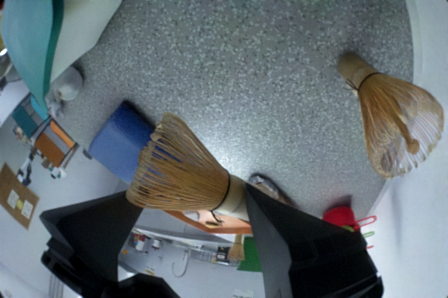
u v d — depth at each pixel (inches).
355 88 3.42
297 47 4.50
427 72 2.33
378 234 10.63
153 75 6.16
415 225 4.25
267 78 5.63
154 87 6.63
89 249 2.23
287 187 11.08
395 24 2.29
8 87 21.82
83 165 75.44
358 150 7.26
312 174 9.51
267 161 9.24
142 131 7.86
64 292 32.66
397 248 5.95
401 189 6.69
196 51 5.23
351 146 7.18
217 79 6.01
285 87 5.75
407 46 2.57
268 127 7.39
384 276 6.67
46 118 41.87
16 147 34.95
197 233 40.73
